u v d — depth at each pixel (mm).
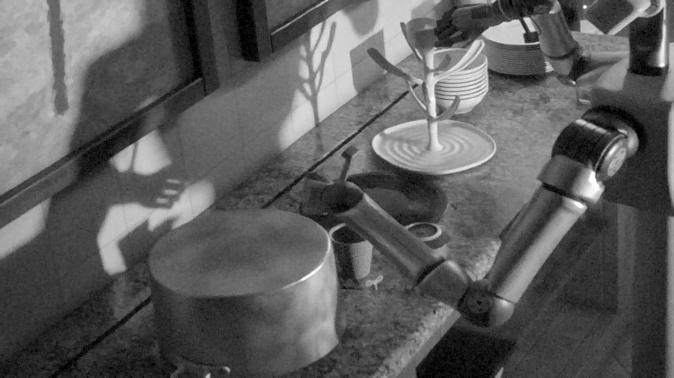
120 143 2520
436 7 3724
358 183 2938
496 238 2684
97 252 2575
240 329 2219
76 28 2393
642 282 2629
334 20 3240
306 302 2251
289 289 2221
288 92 3102
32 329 2443
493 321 2309
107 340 2431
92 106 2463
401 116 3252
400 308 2469
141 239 2691
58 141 2395
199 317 2223
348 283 2560
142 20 2554
